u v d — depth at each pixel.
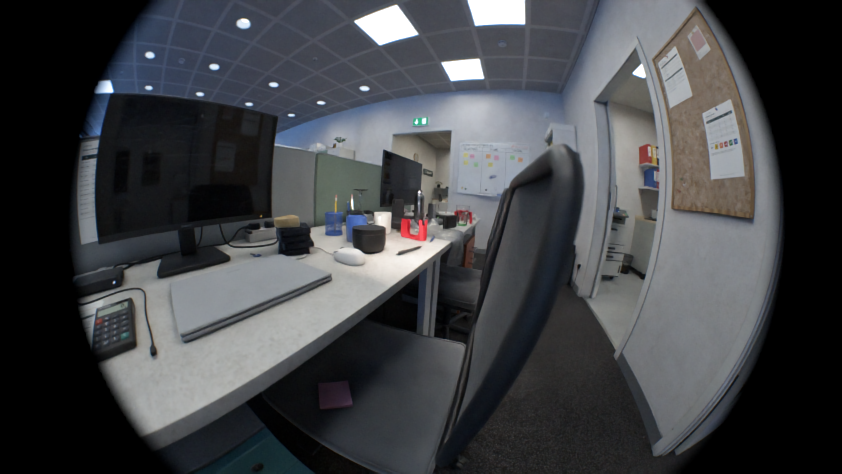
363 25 1.516
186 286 0.202
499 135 3.035
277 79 2.297
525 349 0.108
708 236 0.296
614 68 0.880
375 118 3.821
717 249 0.235
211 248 0.424
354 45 1.869
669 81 0.372
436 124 3.391
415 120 3.483
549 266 0.108
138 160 0.135
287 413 0.263
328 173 1.042
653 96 0.554
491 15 1.298
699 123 0.267
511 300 0.254
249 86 2.221
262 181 0.534
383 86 3.074
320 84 2.775
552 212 0.113
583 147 1.912
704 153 0.282
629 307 1.339
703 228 0.330
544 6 0.975
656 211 1.894
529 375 0.859
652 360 0.464
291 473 0.124
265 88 2.464
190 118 0.255
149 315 0.100
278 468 0.109
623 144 2.236
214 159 0.362
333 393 0.344
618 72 0.857
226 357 0.134
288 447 0.350
